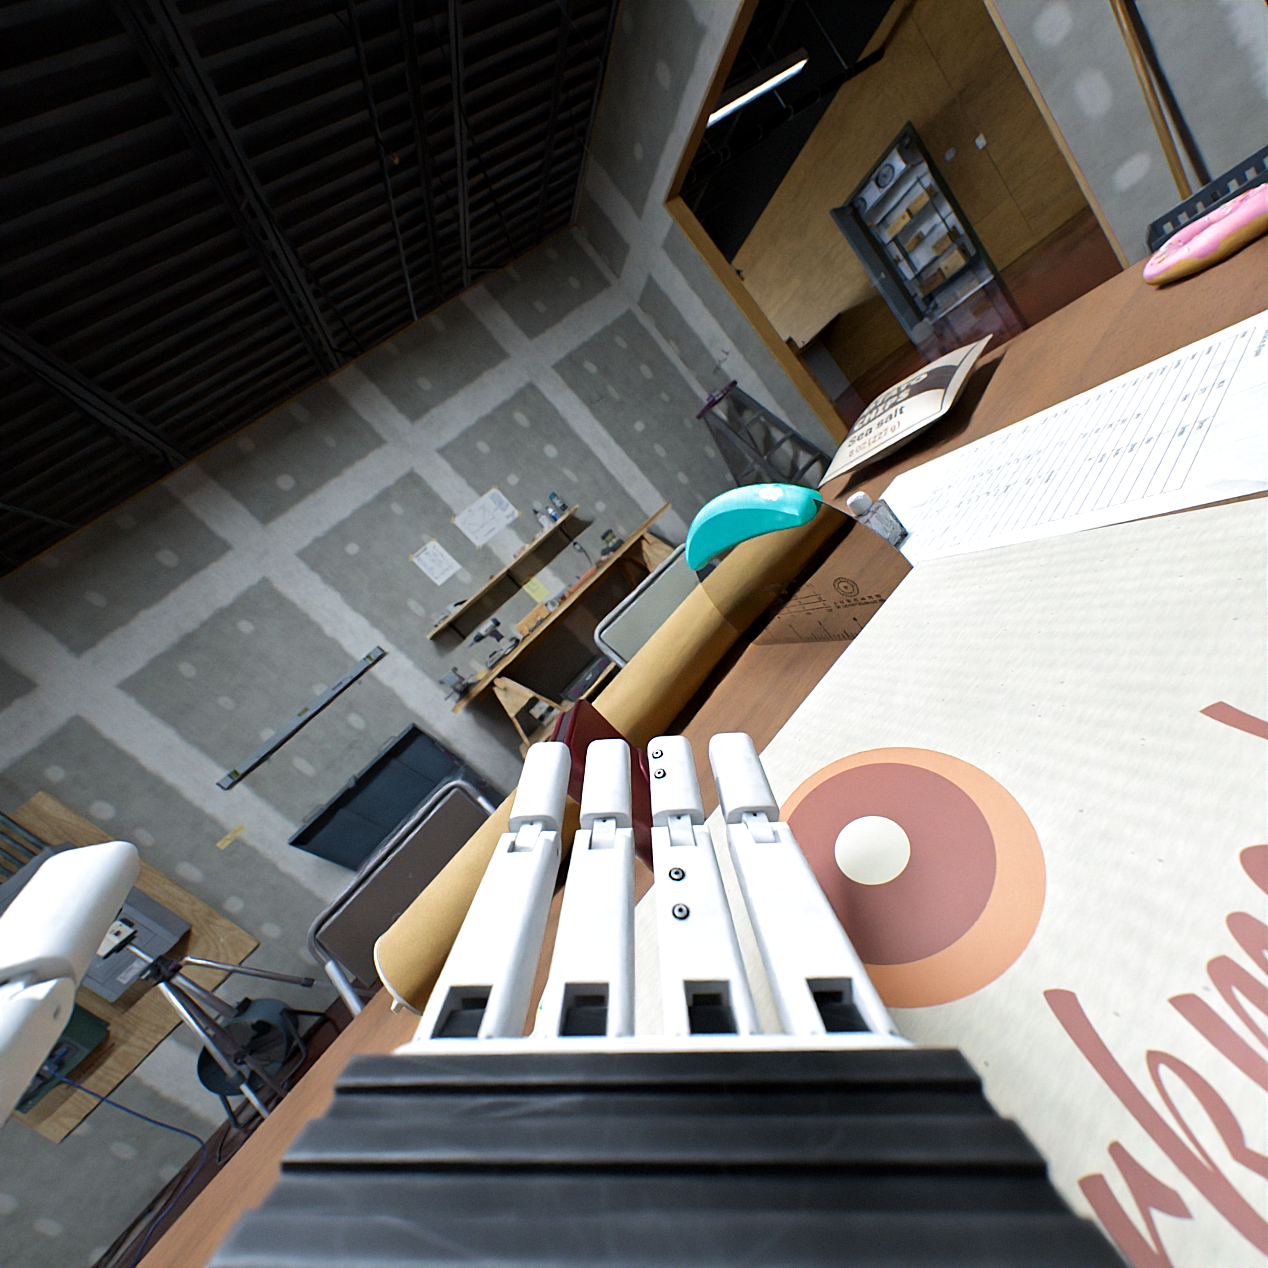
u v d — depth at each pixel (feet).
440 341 10.319
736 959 0.234
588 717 0.830
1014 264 16.758
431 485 10.043
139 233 8.179
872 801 0.493
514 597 10.498
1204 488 0.744
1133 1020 0.258
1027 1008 0.292
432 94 10.043
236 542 8.757
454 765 9.582
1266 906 0.255
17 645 7.623
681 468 12.255
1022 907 0.332
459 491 10.239
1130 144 5.360
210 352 10.879
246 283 10.271
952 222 25.227
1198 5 4.543
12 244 7.169
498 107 11.315
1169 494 0.786
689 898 0.274
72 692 7.817
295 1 7.373
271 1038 7.699
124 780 7.969
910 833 0.435
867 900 0.416
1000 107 15.005
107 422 8.867
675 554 4.106
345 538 9.397
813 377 22.525
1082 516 0.898
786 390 10.890
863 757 0.550
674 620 1.608
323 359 13.475
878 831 0.461
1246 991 0.239
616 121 9.164
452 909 1.166
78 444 10.312
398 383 9.952
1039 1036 0.279
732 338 10.889
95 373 9.377
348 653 9.275
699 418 11.390
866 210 25.848
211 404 12.031
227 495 8.758
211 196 8.559
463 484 10.279
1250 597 0.381
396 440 9.860
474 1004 0.250
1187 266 1.306
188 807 8.243
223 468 8.766
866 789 0.511
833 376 24.585
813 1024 0.201
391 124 9.827
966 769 0.444
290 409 9.216
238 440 8.879
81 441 10.313
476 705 10.054
